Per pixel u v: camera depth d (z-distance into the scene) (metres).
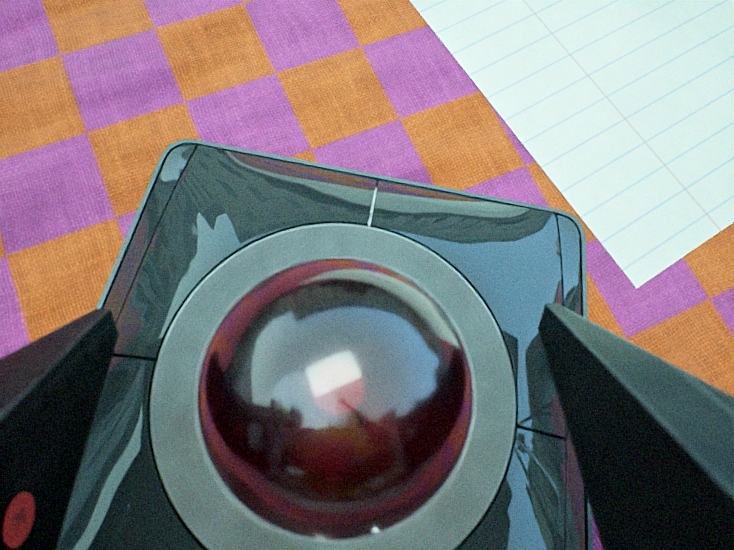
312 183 0.110
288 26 0.146
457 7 0.152
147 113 0.134
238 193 0.107
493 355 0.097
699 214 0.137
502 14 0.152
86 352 0.080
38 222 0.123
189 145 0.118
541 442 0.095
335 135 0.136
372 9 0.150
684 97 0.148
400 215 0.105
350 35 0.146
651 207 0.136
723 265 0.133
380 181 0.118
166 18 0.144
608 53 0.151
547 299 0.107
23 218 0.123
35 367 0.070
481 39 0.149
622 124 0.144
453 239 0.104
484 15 0.152
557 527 0.095
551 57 0.149
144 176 0.129
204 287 0.096
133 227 0.112
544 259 0.111
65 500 0.074
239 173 0.112
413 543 0.089
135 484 0.087
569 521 0.097
